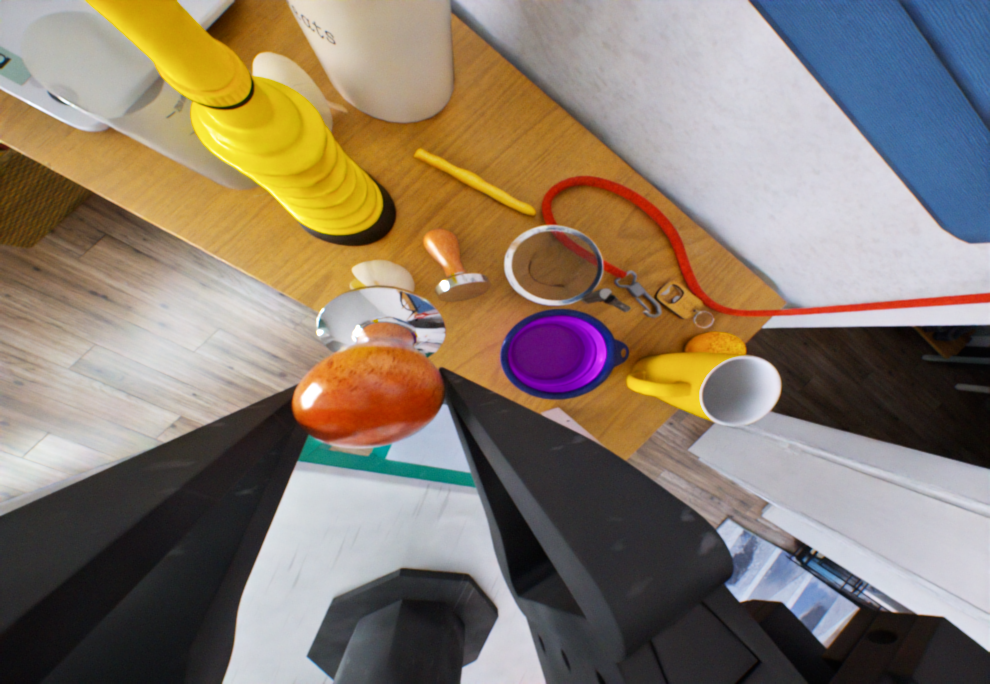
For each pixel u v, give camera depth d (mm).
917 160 104
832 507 822
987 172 97
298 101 143
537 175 266
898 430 1532
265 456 54
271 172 147
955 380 1552
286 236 238
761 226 278
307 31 178
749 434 1160
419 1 159
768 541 1484
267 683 269
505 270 247
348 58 183
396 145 242
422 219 254
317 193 174
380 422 51
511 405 59
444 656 237
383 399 50
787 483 942
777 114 194
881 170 191
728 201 273
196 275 894
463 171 243
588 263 286
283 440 57
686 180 276
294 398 51
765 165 226
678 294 308
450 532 279
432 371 63
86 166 210
